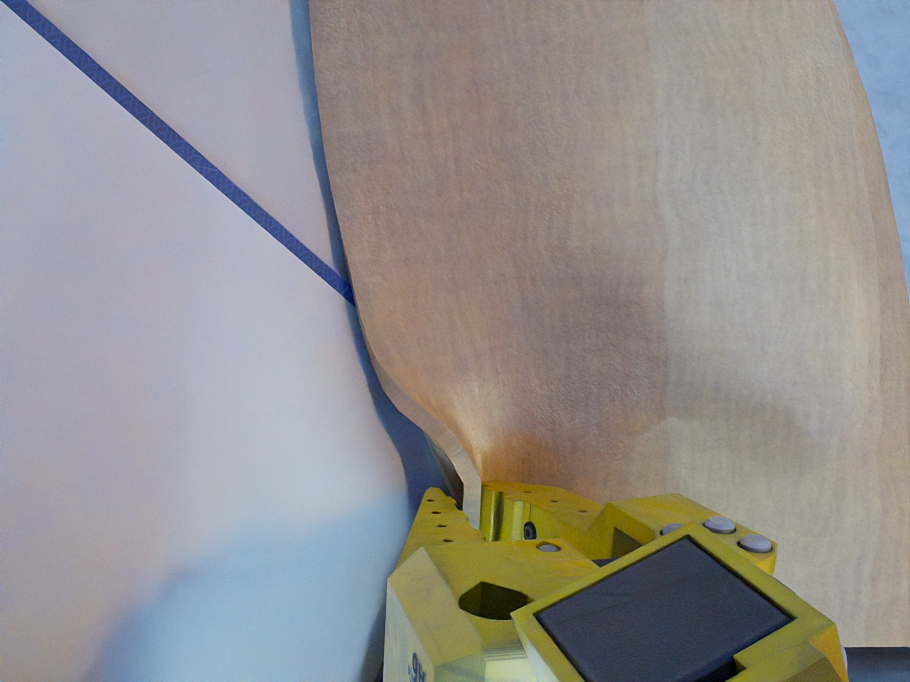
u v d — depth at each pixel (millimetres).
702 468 225
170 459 203
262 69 225
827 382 213
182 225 207
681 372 224
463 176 228
